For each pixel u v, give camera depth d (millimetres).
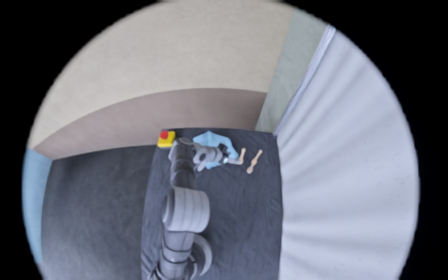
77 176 1470
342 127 195
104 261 1182
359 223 153
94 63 344
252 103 891
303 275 292
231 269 457
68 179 1460
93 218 1315
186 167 197
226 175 544
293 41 290
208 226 497
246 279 446
